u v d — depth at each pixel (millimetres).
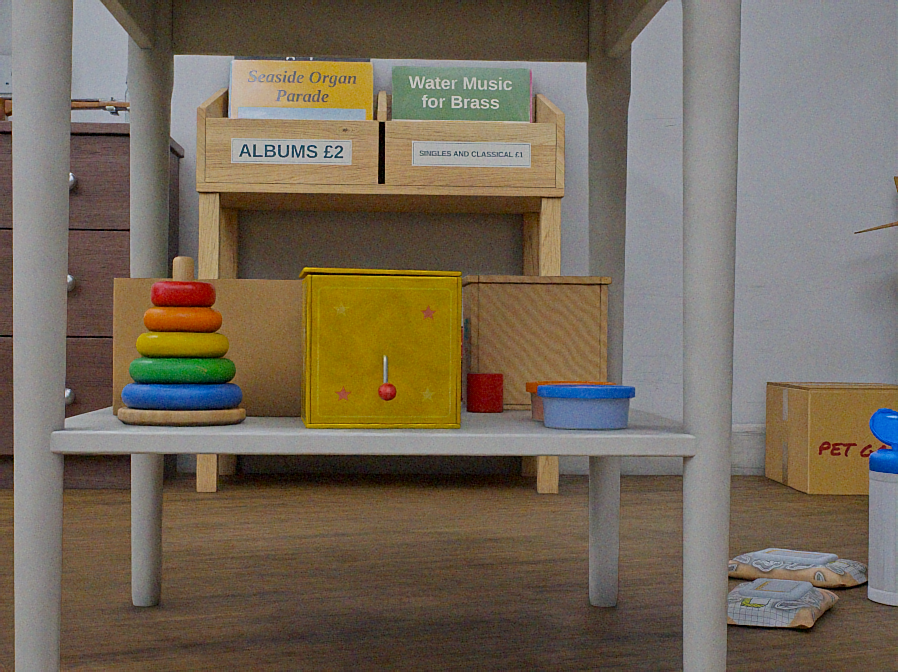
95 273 2916
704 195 1164
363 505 2707
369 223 3347
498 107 3290
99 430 1156
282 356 1372
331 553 2108
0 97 2976
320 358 1205
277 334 1372
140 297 1366
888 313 3407
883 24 3402
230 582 1854
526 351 1536
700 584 1169
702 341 1166
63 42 1146
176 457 3307
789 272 3395
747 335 3391
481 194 2920
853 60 3399
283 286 1372
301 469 3328
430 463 3342
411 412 1216
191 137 3326
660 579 1909
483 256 3360
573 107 3368
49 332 1143
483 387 1473
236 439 1152
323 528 2380
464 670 1378
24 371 1140
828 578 1839
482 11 1706
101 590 1787
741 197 3388
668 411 3383
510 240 3363
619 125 1702
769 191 3391
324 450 1156
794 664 1417
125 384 1366
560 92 3366
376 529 2374
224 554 2089
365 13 1699
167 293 1237
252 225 3334
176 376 1219
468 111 3285
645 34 3375
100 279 2916
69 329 2914
